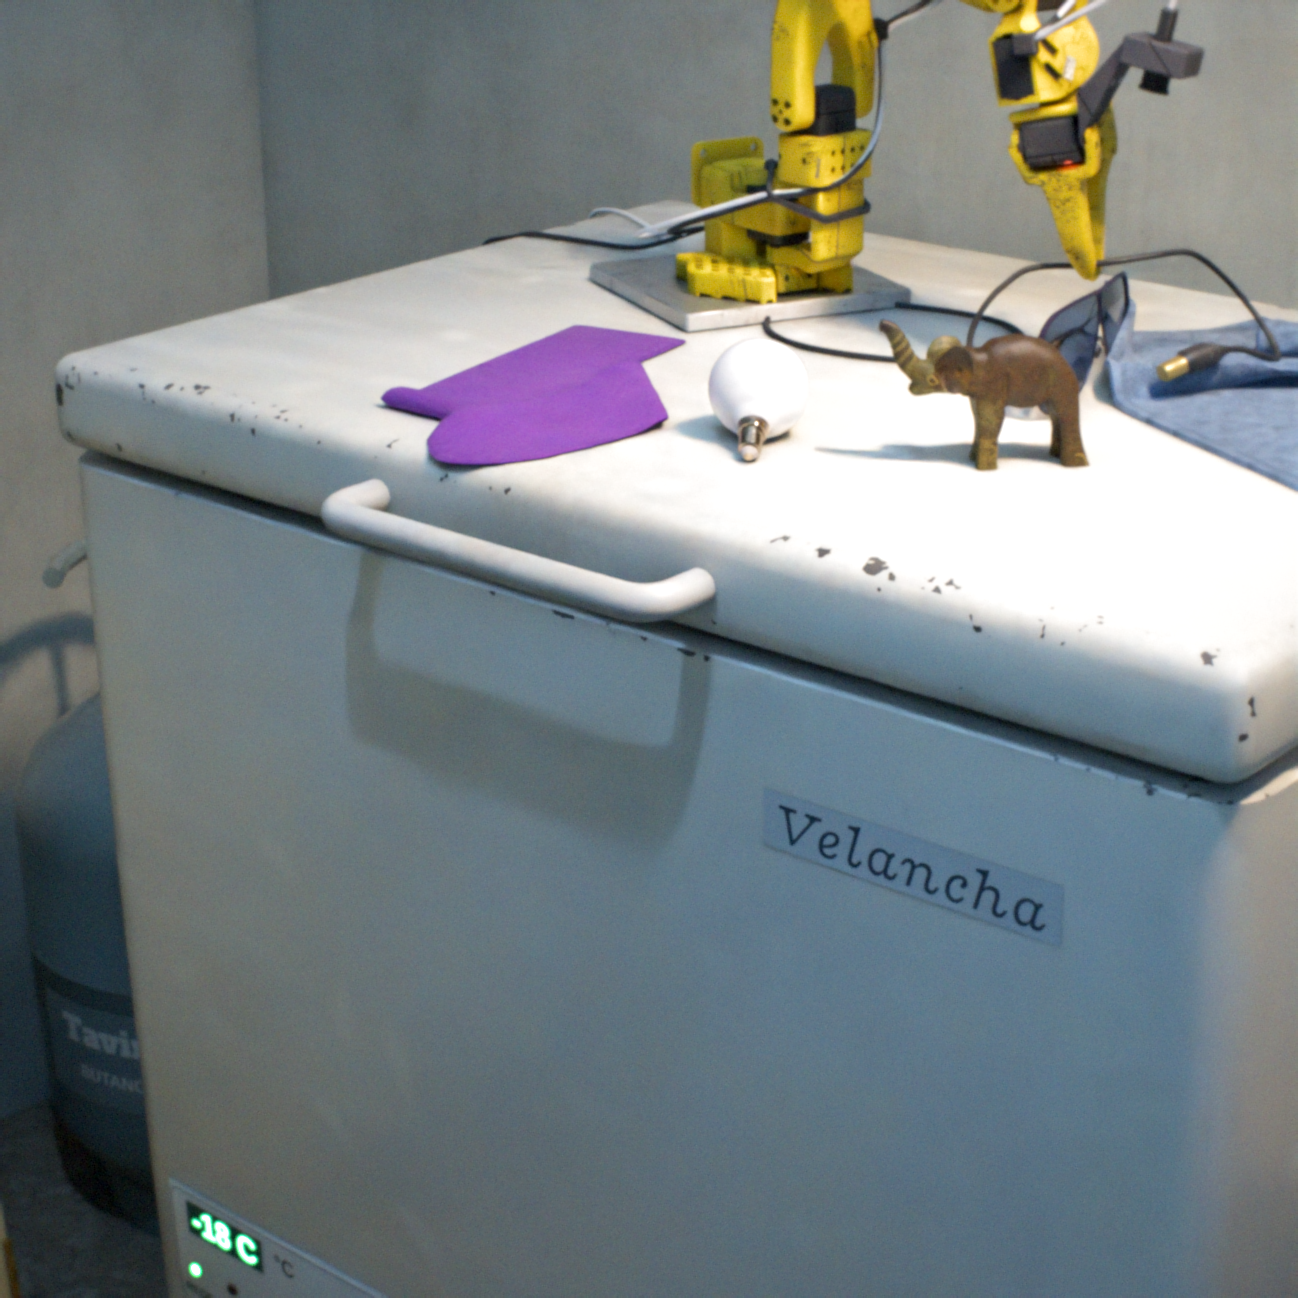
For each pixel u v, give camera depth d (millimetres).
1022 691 1148
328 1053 1580
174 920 1650
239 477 1470
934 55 1826
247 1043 1636
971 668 1163
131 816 1649
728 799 1293
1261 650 1092
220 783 1573
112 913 2020
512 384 1463
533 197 2123
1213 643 1097
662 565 1272
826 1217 1332
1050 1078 1205
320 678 1480
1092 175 1408
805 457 1344
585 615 1325
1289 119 1657
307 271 2333
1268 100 1663
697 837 1315
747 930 1310
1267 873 1128
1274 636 1105
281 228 2340
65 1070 2118
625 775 1337
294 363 1531
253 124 2315
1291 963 1171
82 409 1553
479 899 1442
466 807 1427
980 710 1172
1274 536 1222
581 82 2053
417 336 1582
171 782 1608
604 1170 1439
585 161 2075
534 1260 1505
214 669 1544
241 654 1522
